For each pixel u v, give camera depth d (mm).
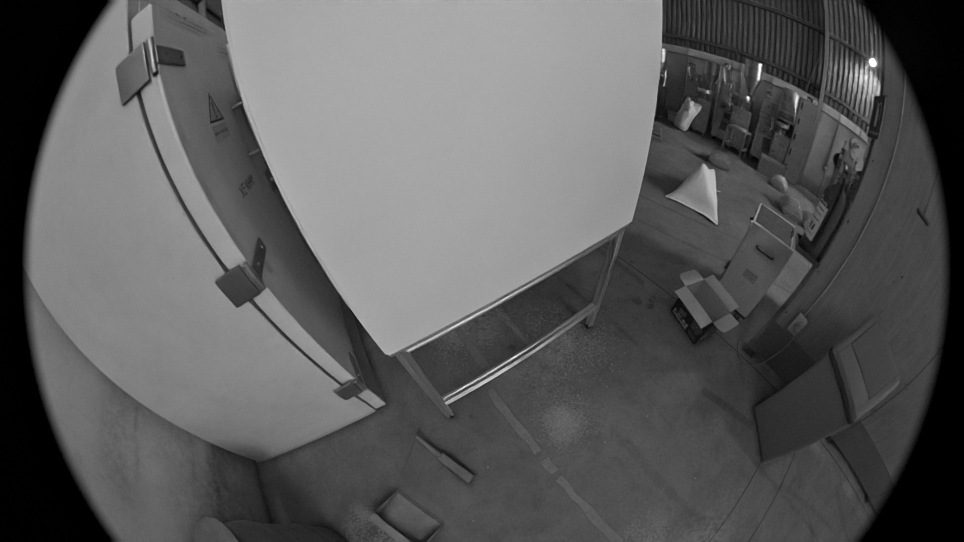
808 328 659
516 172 496
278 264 696
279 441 870
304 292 851
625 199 783
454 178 435
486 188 482
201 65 288
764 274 961
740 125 3138
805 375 529
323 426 990
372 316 510
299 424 889
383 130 325
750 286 1068
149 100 140
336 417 1005
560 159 535
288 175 284
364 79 267
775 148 2652
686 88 3946
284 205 993
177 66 181
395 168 369
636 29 398
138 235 240
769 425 665
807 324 664
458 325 713
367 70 261
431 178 412
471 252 558
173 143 236
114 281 200
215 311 468
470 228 519
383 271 465
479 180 463
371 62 257
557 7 308
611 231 848
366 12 207
